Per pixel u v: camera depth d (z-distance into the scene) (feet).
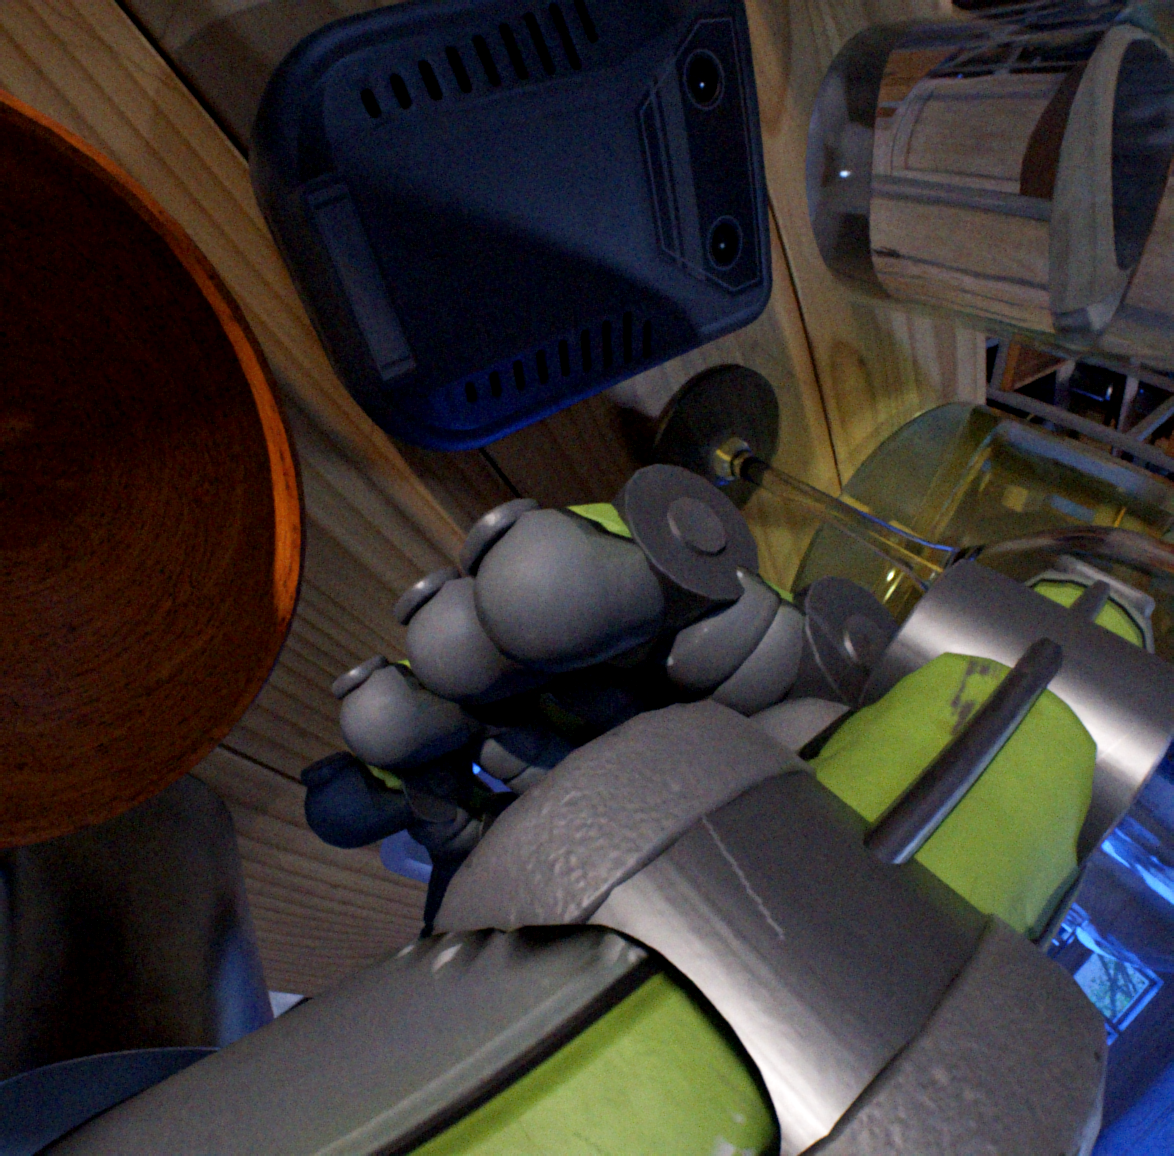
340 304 0.303
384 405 0.357
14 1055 0.256
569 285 0.360
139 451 0.340
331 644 0.534
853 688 0.168
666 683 0.230
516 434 0.518
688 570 0.166
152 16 0.254
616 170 0.334
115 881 0.376
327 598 0.509
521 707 0.264
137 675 0.355
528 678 0.215
